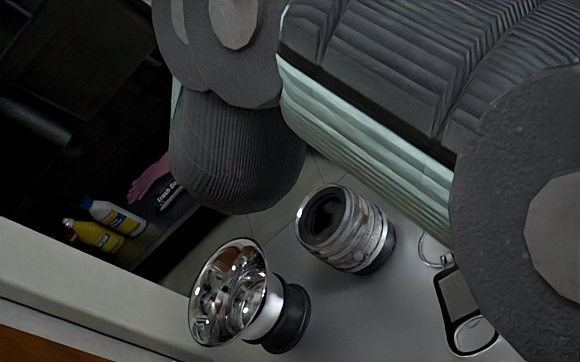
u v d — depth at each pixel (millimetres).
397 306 378
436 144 50
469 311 340
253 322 391
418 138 51
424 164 51
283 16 60
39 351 374
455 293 351
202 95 100
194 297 432
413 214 56
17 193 1813
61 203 2524
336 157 62
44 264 431
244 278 440
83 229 2073
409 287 378
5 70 1516
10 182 1782
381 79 52
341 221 371
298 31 59
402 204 57
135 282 489
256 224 2068
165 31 103
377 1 54
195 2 71
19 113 1658
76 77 1621
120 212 2037
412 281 379
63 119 1761
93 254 2275
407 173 53
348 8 55
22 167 1760
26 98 1688
